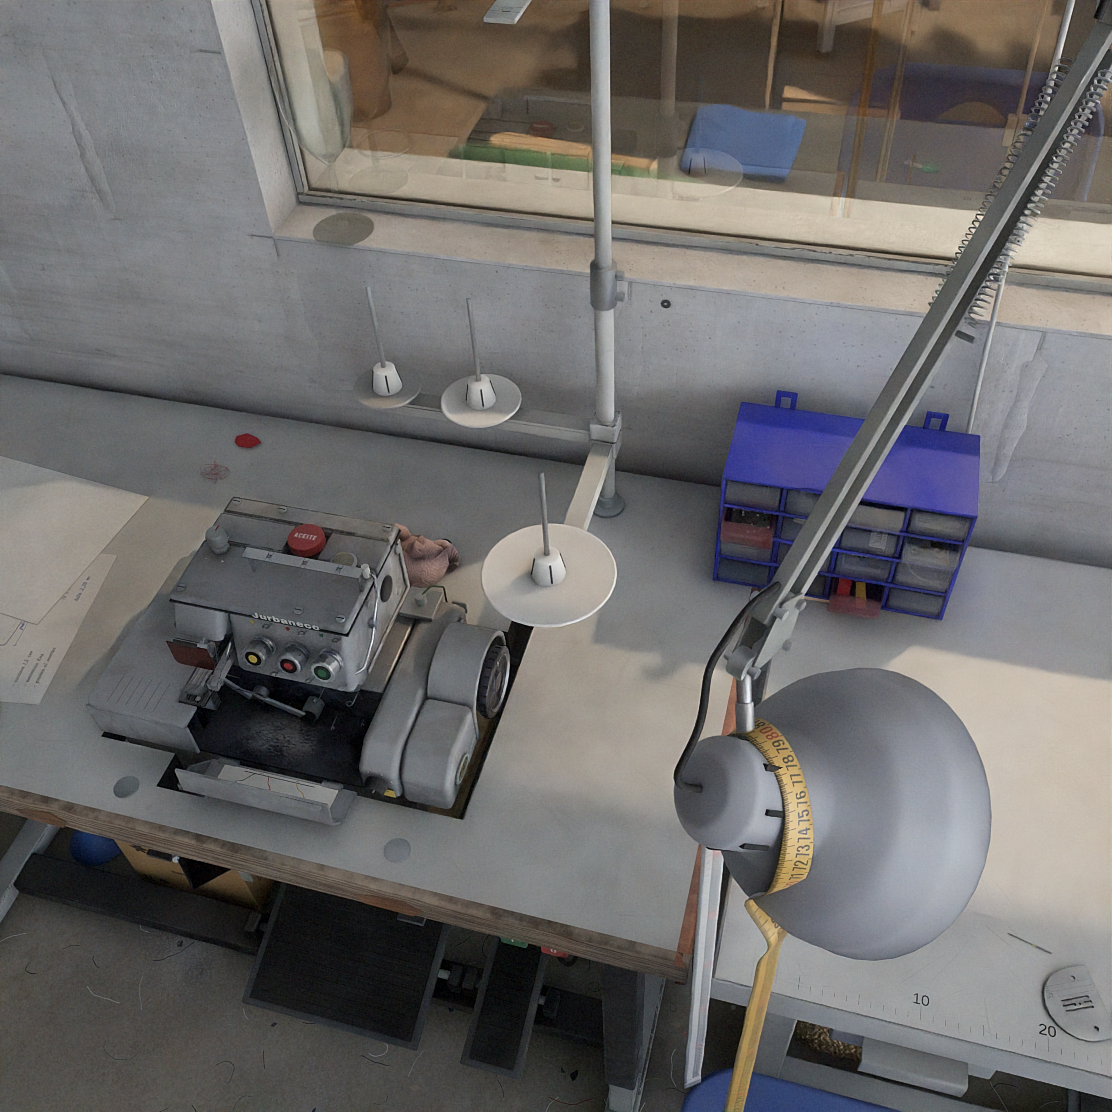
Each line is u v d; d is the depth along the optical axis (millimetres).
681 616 1191
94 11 1092
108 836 1077
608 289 1069
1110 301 1090
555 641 1176
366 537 1074
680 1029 1641
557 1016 1618
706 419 1265
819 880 605
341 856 1020
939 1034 905
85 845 1852
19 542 1307
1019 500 1231
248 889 1734
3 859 1823
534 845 1019
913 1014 916
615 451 1220
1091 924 960
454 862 1011
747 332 1163
